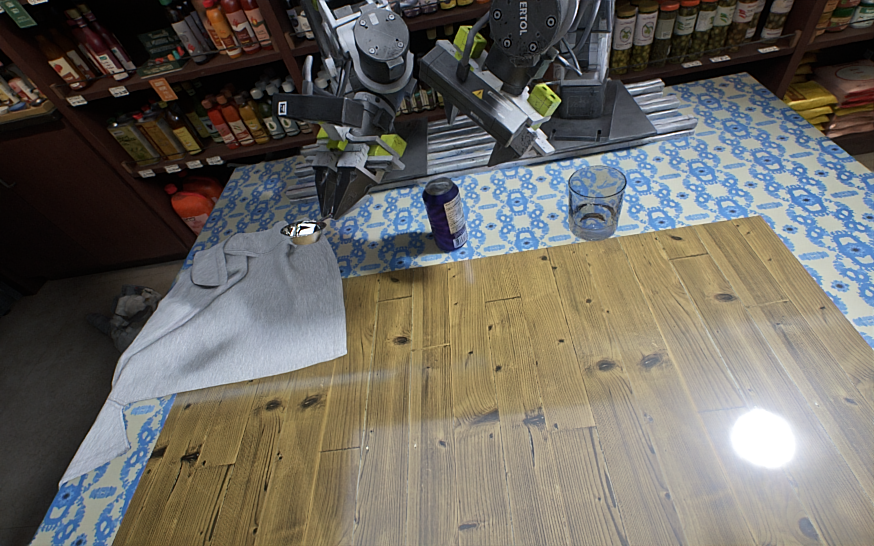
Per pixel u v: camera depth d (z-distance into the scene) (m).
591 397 0.484
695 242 0.608
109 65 1.459
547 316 0.569
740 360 0.482
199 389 0.593
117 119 1.697
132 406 0.598
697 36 1.469
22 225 1.928
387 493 0.455
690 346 0.504
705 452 0.426
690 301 0.545
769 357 0.478
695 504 0.398
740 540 0.374
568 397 0.489
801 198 0.630
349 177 0.484
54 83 1.490
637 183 0.719
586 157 0.794
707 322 0.521
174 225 1.980
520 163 0.809
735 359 0.484
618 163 0.765
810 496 0.386
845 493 0.383
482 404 0.503
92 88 1.524
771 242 0.584
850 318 0.494
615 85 0.862
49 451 1.583
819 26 1.452
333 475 0.478
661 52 1.496
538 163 0.809
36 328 2.078
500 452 0.462
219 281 0.719
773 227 0.604
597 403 0.479
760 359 0.478
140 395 0.606
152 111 1.684
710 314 0.527
